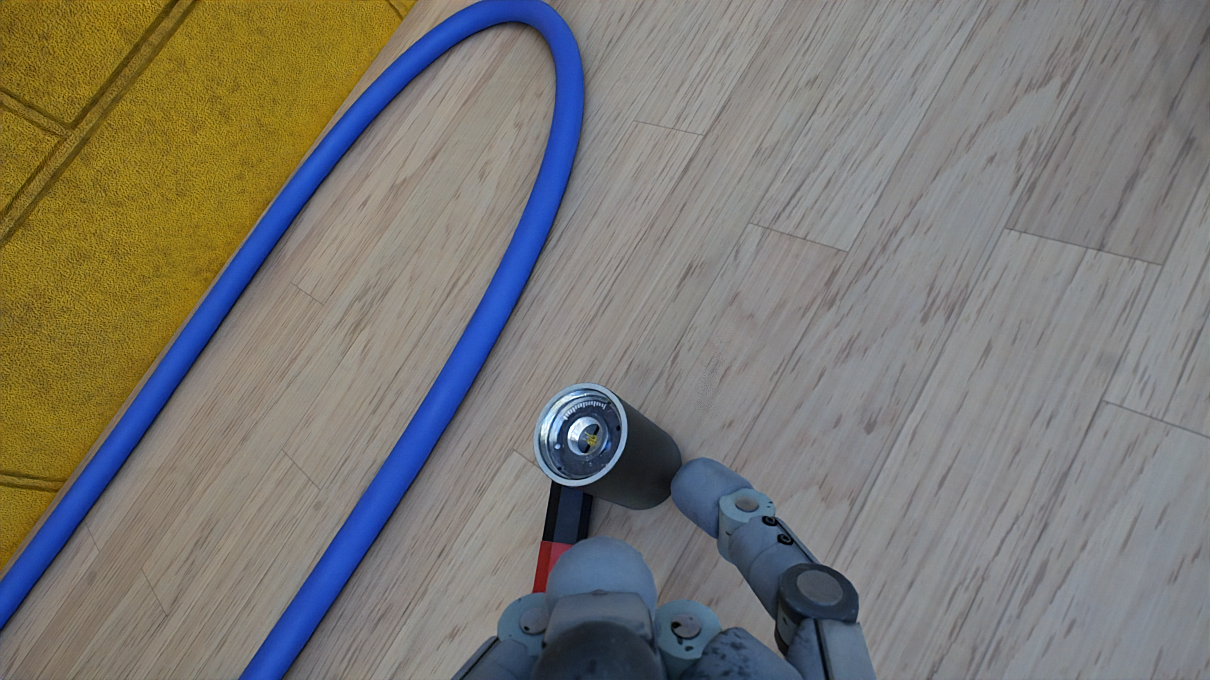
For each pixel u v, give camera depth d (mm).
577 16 336
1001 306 183
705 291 230
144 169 342
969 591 159
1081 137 193
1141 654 140
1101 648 143
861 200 217
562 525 199
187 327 353
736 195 241
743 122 255
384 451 267
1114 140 188
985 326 183
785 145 241
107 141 325
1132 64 195
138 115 331
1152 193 178
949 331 186
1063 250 182
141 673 277
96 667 291
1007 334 179
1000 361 177
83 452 373
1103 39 203
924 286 195
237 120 369
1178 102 185
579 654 61
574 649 62
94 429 373
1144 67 193
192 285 385
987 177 201
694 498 147
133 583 304
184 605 282
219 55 349
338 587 239
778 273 219
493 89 342
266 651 232
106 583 314
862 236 211
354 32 403
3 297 317
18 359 331
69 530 339
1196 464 149
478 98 345
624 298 245
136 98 328
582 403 173
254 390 325
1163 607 142
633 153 275
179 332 383
